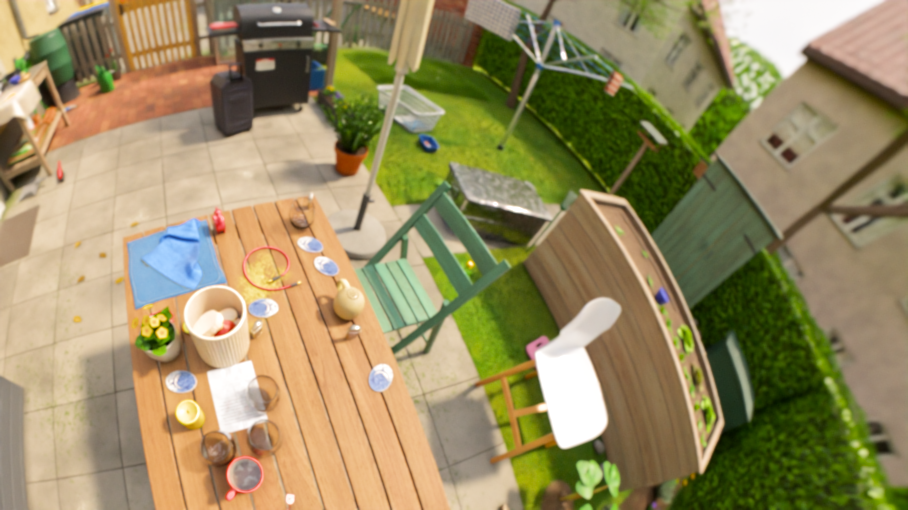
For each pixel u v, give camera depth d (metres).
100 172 2.374
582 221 1.365
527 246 2.083
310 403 0.875
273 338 0.946
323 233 1.097
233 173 2.294
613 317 0.967
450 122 2.757
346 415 0.862
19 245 2.084
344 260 1.052
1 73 1.893
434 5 3.448
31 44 2.114
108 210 2.177
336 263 1.047
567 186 2.499
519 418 1.584
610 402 1.411
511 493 1.430
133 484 1.483
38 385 1.670
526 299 1.889
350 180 2.269
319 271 1.033
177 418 0.781
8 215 2.249
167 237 1.080
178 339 0.868
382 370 0.903
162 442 0.836
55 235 2.107
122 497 1.458
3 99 1.681
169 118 2.681
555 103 2.634
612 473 1.098
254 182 2.249
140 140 2.541
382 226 2.007
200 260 1.052
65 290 1.911
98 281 1.929
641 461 1.136
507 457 1.387
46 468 1.496
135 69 3.335
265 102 2.492
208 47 3.616
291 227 1.107
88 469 1.504
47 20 2.520
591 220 1.292
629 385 1.245
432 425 1.584
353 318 0.934
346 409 0.868
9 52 1.901
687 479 1.258
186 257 1.054
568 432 1.089
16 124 2.390
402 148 2.482
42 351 1.751
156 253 1.064
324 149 2.427
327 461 0.818
